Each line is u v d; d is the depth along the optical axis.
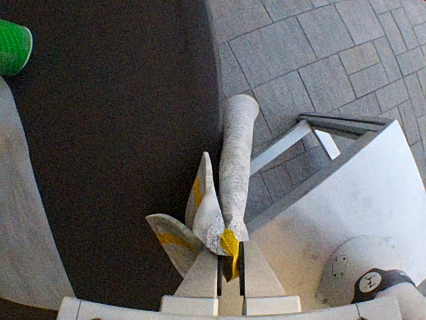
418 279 0.466
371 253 0.394
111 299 0.326
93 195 0.298
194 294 0.112
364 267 0.374
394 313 0.072
